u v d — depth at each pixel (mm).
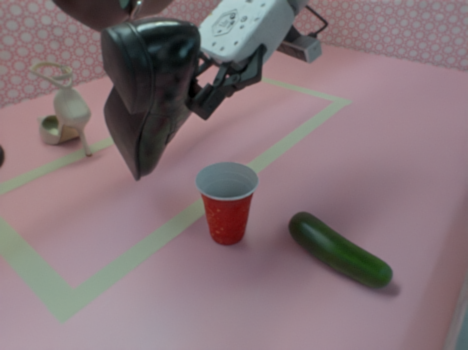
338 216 520
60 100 562
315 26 1301
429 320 382
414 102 875
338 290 412
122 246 465
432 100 887
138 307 390
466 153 674
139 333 365
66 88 555
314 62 1135
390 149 683
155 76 290
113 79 324
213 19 408
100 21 415
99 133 722
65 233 484
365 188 578
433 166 635
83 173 603
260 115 802
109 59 304
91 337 361
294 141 704
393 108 843
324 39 1305
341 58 1174
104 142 692
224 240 458
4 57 777
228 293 407
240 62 393
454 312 384
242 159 647
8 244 465
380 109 838
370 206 540
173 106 346
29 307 389
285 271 434
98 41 936
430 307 395
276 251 461
